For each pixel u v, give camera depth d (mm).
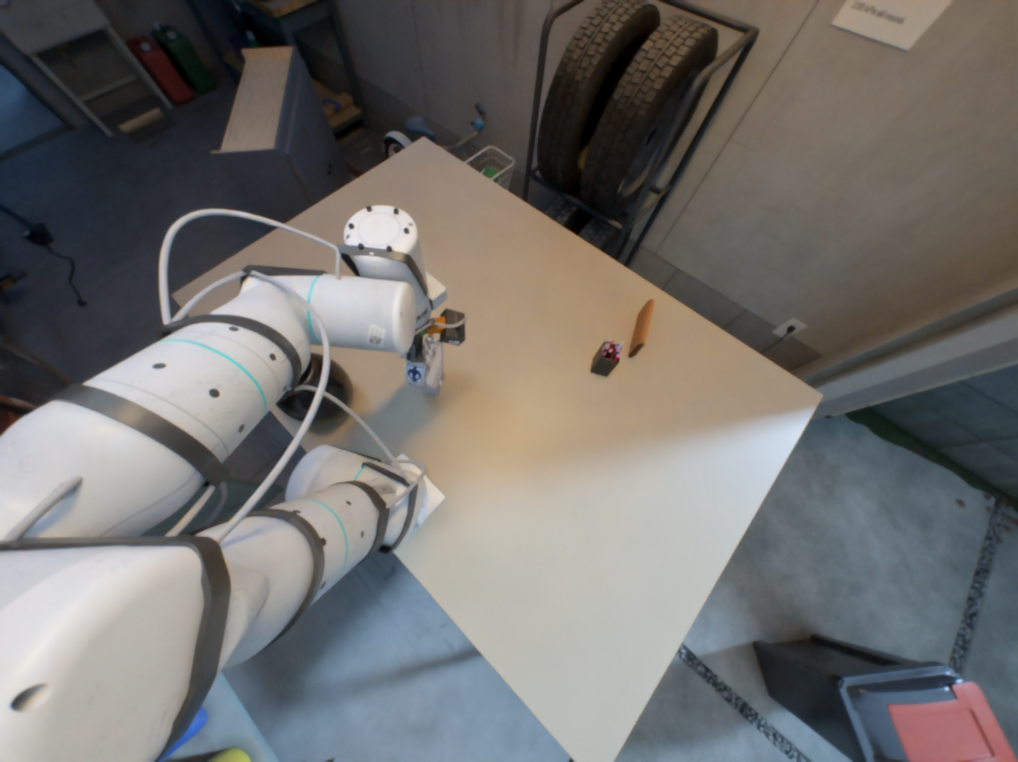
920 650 1457
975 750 958
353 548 350
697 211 1496
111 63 2711
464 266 1217
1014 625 1495
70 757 119
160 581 152
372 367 1057
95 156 2650
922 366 1104
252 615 206
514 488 920
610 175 1078
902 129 963
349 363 1062
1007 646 1465
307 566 274
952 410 1617
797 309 1499
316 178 1876
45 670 116
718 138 1264
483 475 932
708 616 1499
